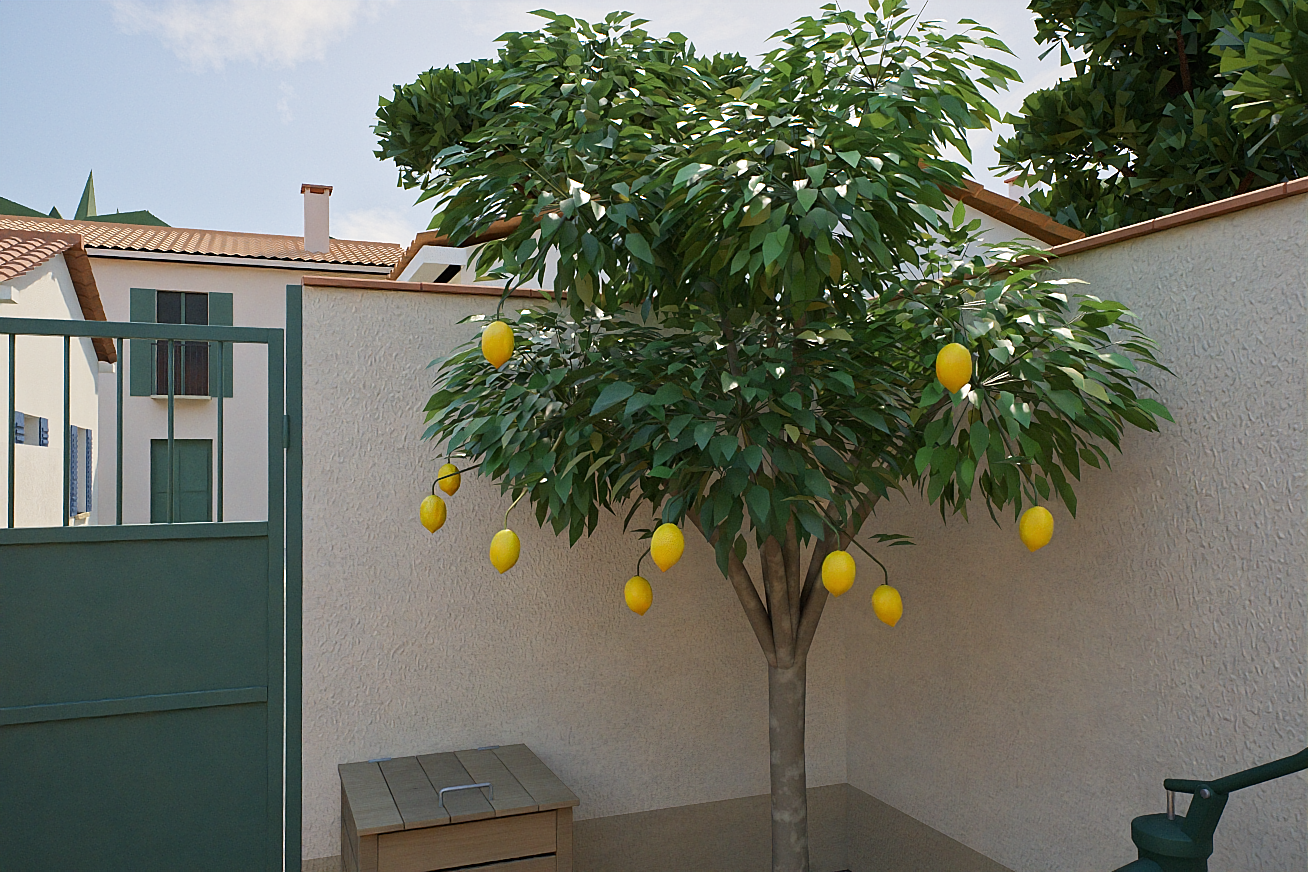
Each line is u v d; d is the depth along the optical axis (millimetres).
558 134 2033
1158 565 2219
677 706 3157
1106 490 2352
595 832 3049
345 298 2824
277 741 2734
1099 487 2371
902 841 3085
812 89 2229
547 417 2089
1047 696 2525
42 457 8414
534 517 3005
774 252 1760
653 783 3121
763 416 1814
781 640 2588
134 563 2634
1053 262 2507
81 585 2589
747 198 1740
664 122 2555
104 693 2602
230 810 2702
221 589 2707
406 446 2875
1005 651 2665
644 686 3118
